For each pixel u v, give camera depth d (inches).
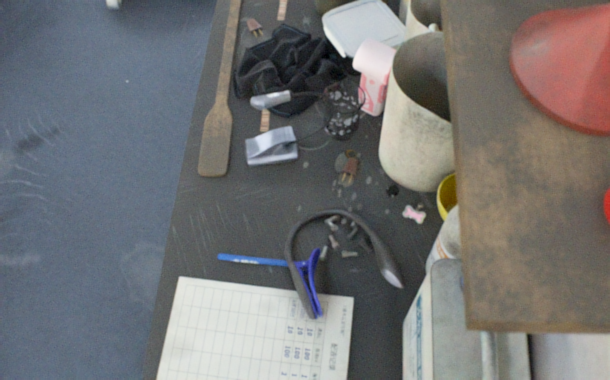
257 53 51.91
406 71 42.84
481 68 20.16
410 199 44.70
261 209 44.09
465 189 17.68
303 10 54.92
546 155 18.35
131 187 82.25
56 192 81.63
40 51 95.46
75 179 82.78
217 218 43.65
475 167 18.07
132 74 92.87
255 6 55.13
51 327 71.61
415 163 42.01
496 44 20.78
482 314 15.66
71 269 75.73
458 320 30.36
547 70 18.92
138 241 78.02
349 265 41.89
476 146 18.47
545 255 16.57
